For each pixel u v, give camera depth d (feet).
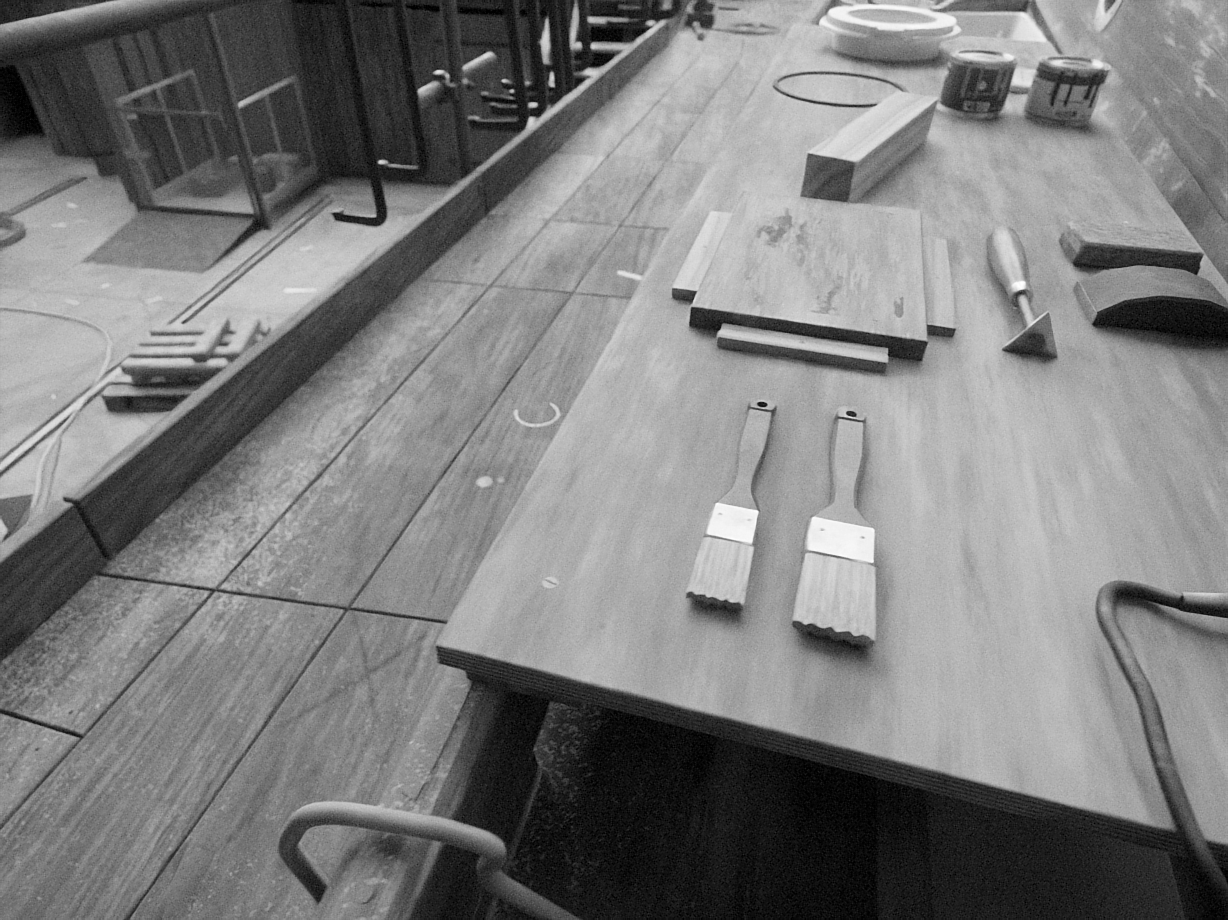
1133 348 2.201
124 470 4.677
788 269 2.408
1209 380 2.077
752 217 2.729
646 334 2.211
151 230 26.249
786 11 19.825
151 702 3.965
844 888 1.584
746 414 1.876
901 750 1.218
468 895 1.471
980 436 1.863
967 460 1.790
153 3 4.232
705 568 1.458
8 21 29.430
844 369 2.086
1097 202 3.088
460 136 8.437
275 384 5.896
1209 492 1.717
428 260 7.865
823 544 1.504
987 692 1.304
